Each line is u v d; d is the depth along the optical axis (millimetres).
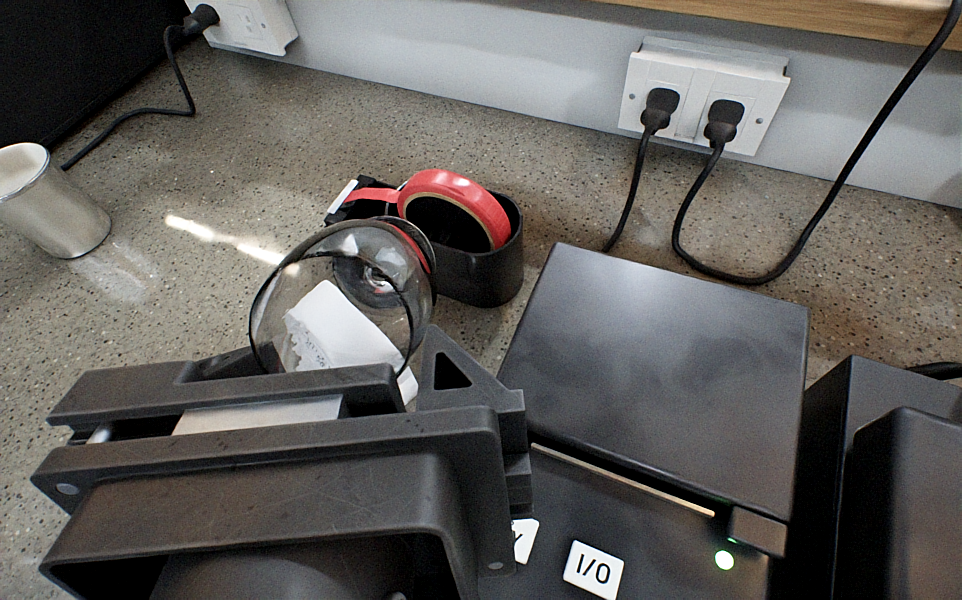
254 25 553
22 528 348
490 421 107
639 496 224
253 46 583
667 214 449
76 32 560
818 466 253
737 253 420
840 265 404
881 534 185
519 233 359
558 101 510
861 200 438
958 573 170
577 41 450
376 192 399
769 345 241
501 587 210
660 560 210
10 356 429
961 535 176
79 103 585
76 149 580
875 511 194
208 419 119
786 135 437
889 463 196
